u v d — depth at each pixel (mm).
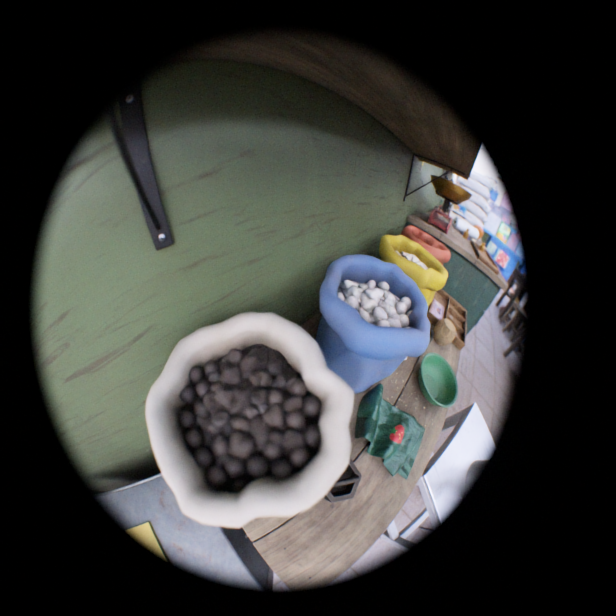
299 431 141
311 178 231
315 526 157
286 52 64
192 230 177
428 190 681
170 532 173
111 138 61
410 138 228
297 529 156
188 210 160
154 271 170
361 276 324
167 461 89
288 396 171
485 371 733
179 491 75
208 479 105
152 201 124
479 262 353
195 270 208
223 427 146
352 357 237
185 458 103
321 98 145
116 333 165
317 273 393
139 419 273
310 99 142
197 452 121
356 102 157
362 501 176
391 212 477
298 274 351
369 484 196
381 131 235
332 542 130
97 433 193
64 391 112
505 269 1830
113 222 108
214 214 183
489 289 339
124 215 113
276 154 178
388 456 209
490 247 2139
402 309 245
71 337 111
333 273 272
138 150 85
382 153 281
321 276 411
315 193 254
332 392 142
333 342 272
